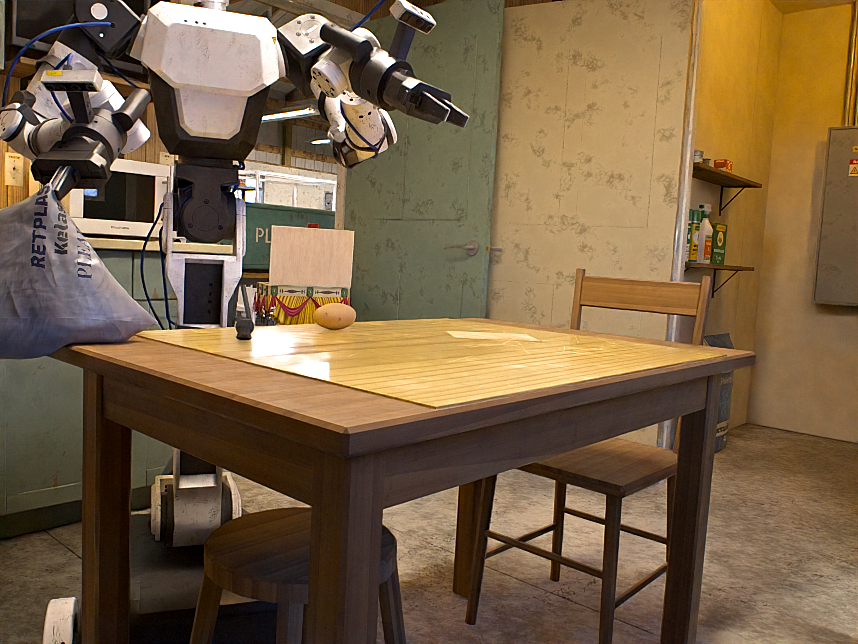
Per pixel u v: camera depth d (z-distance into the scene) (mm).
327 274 3409
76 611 1446
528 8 3192
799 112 4180
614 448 1828
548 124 3169
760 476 3280
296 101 13872
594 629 1819
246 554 1068
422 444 842
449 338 1441
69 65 1167
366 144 1443
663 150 2934
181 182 1696
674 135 2910
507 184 3280
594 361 1216
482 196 3104
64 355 1100
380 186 3512
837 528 2643
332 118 1547
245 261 5260
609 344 1492
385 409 765
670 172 2925
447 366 1070
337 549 760
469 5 3121
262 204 5294
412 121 3364
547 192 3187
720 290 3891
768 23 4050
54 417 2160
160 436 1024
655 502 2839
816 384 4163
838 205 3943
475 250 3129
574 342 1494
